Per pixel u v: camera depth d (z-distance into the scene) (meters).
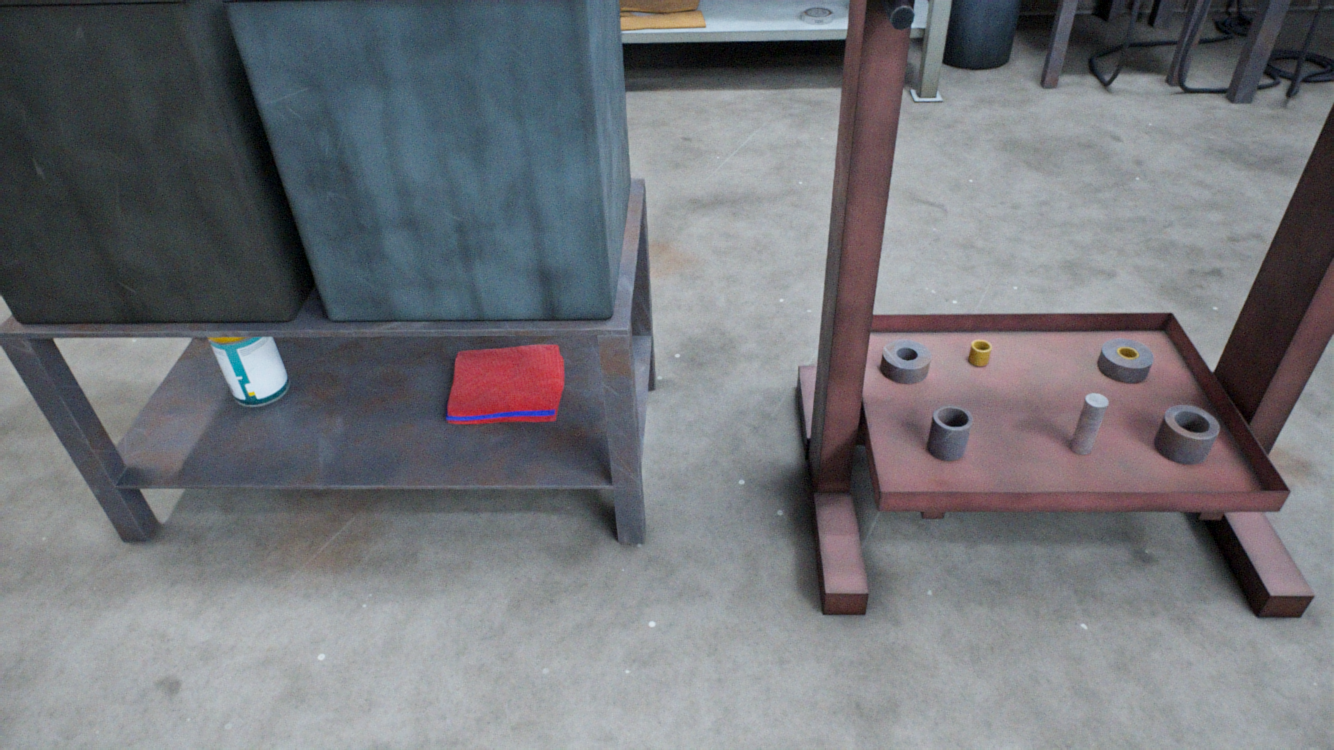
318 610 1.339
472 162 1.032
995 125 2.506
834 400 1.302
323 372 1.561
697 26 2.602
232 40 1.034
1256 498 1.205
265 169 1.109
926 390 1.426
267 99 0.992
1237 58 2.817
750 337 1.810
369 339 1.629
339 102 0.992
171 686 1.250
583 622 1.310
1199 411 1.298
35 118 1.013
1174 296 1.876
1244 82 2.529
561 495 1.500
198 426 1.465
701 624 1.302
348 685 1.243
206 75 0.983
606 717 1.197
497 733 1.184
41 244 1.118
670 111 2.635
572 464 1.376
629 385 1.216
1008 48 2.795
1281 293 1.235
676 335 1.822
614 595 1.345
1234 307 1.842
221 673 1.263
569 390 1.507
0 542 1.456
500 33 0.940
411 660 1.270
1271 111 2.525
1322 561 1.356
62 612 1.349
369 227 1.090
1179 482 1.265
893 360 1.436
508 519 1.463
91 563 1.418
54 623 1.334
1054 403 1.395
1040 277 1.942
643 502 1.403
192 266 1.132
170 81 0.982
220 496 1.520
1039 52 2.898
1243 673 1.220
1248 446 1.290
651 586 1.355
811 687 1.222
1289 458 1.518
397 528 1.455
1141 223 2.096
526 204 1.065
